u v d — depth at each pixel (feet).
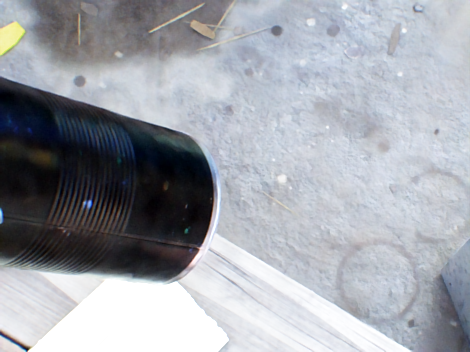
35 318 2.743
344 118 6.573
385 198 6.435
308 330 2.814
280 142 6.474
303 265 6.243
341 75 6.664
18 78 6.414
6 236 1.578
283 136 6.488
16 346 2.719
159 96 6.480
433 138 6.598
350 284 6.238
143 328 2.737
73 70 6.471
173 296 2.767
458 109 6.681
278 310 2.822
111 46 6.549
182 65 6.563
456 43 6.828
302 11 6.777
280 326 2.809
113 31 6.583
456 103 6.693
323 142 6.506
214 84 6.547
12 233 1.581
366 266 6.284
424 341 6.179
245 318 2.805
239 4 6.742
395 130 6.586
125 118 1.838
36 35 6.516
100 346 2.713
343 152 6.500
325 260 6.268
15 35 6.491
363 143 6.534
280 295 2.835
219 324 2.792
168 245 1.853
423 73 6.734
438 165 6.544
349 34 6.762
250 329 2.797
